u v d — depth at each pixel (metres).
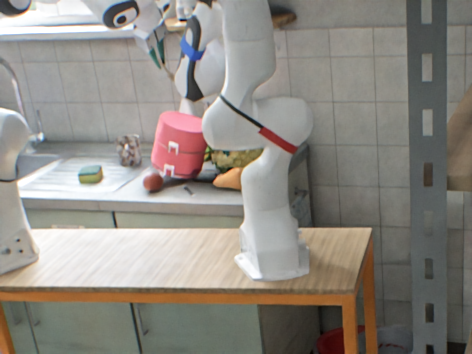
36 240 2.259
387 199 2.923
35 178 2.766
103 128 3.106
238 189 2.481
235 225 2.436
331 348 2.926
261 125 1.844
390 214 2.946
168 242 2.180
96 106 3.070
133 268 2.036
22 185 2.700
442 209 0.799
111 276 2.001
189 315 2.639
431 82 0.745
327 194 2.978
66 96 3.085
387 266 3.047
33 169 3.045
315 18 2.704
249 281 1.921
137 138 2.785
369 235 2.131
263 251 1.915
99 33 2.853
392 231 2.975
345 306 1.872
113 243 2.200
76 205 2.538
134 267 2.042
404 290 3.074
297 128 1.866
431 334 0.867
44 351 2.887
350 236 2.133
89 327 2.778
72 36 2.886
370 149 2.853
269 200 1.928
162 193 2.516
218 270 1.991
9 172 2.039
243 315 2.580
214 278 1.949
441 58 0.733
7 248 2.070
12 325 2.872
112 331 2.759
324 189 2.972
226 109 1.828
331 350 2.928
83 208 2.536
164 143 2.532
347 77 2.758
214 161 2.645
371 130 2.821
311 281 1.898
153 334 2.716
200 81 2.117
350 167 2.905
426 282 0.841
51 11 2.975
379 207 2.945
